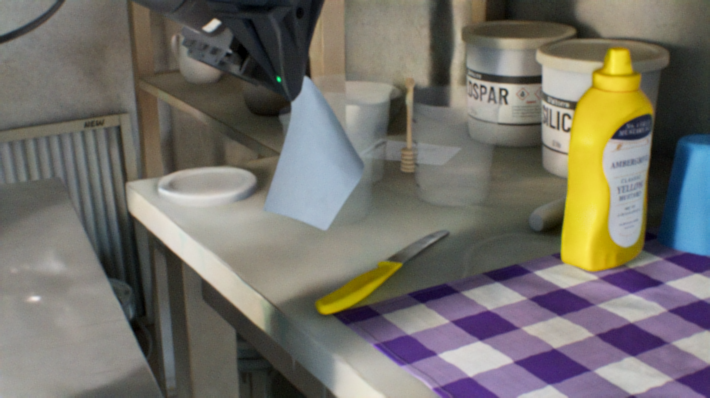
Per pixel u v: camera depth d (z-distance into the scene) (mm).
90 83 2636
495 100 1238
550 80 1113
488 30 1270
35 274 945
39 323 846
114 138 2686
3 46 2497
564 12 1329
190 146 2681
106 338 817
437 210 1037
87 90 2637
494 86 1233
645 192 893
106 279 932
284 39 718
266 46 706
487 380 698
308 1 730
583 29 1303
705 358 724
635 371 707
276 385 1773
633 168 860
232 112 1687
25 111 2570
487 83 1238
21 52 2524
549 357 729
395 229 986
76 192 2651
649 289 837
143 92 1979
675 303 808
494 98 1238
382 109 1467
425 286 856
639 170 869
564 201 985
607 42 1176
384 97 1575
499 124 1247
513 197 1072
